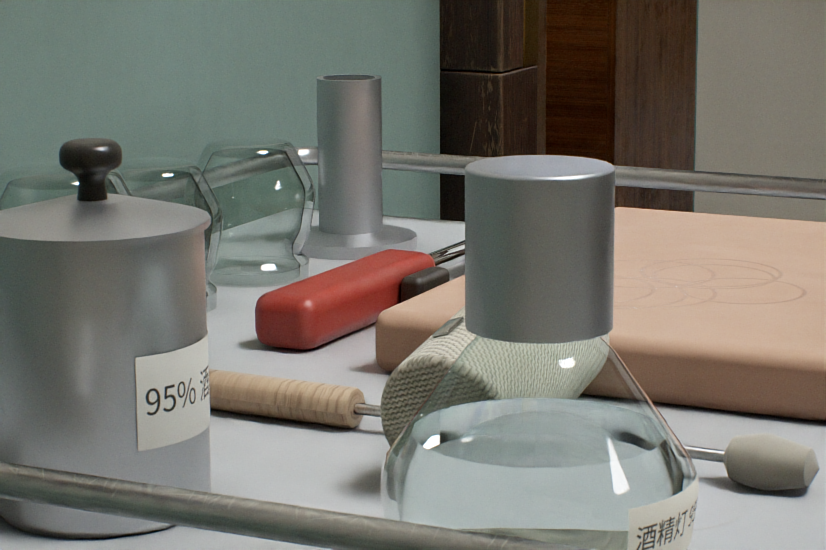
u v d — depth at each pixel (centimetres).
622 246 90.7
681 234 93.3
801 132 229.0
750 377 72.9
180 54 109.9
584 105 531.0
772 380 72.6
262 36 117.3
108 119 104.5
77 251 59.2
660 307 79.1
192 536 61.2
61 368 59.9
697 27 231.9
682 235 93.1
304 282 84.9
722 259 87.8
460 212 139.3
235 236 106.4
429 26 136.2
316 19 122.6
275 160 110.1
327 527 51.9
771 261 87.4
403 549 51.0
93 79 103.1
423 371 63.6
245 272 97.7
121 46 105.0
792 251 89.4
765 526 61.8
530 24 139.6
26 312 60.0
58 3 100.0
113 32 104.3
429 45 136.4
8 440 61.3
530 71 140.3
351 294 84.7
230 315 89.1
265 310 82.7
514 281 54.5
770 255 88.6
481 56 136.6
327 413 71.7
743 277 84.3
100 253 59.3
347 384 77.9
